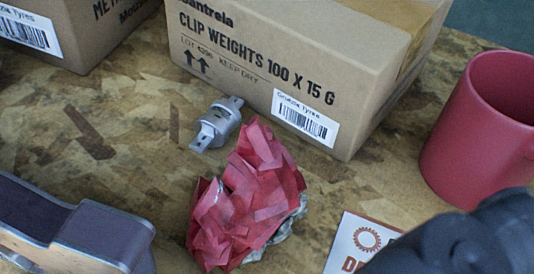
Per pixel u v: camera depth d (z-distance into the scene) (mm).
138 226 244
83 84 407
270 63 349
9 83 401
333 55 307
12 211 252
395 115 412
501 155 297
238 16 341
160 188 339
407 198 351
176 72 428
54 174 341
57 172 342
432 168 350
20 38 409
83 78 412
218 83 408
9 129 366
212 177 350
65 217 259
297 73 338
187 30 390
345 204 343
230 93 406
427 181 359
